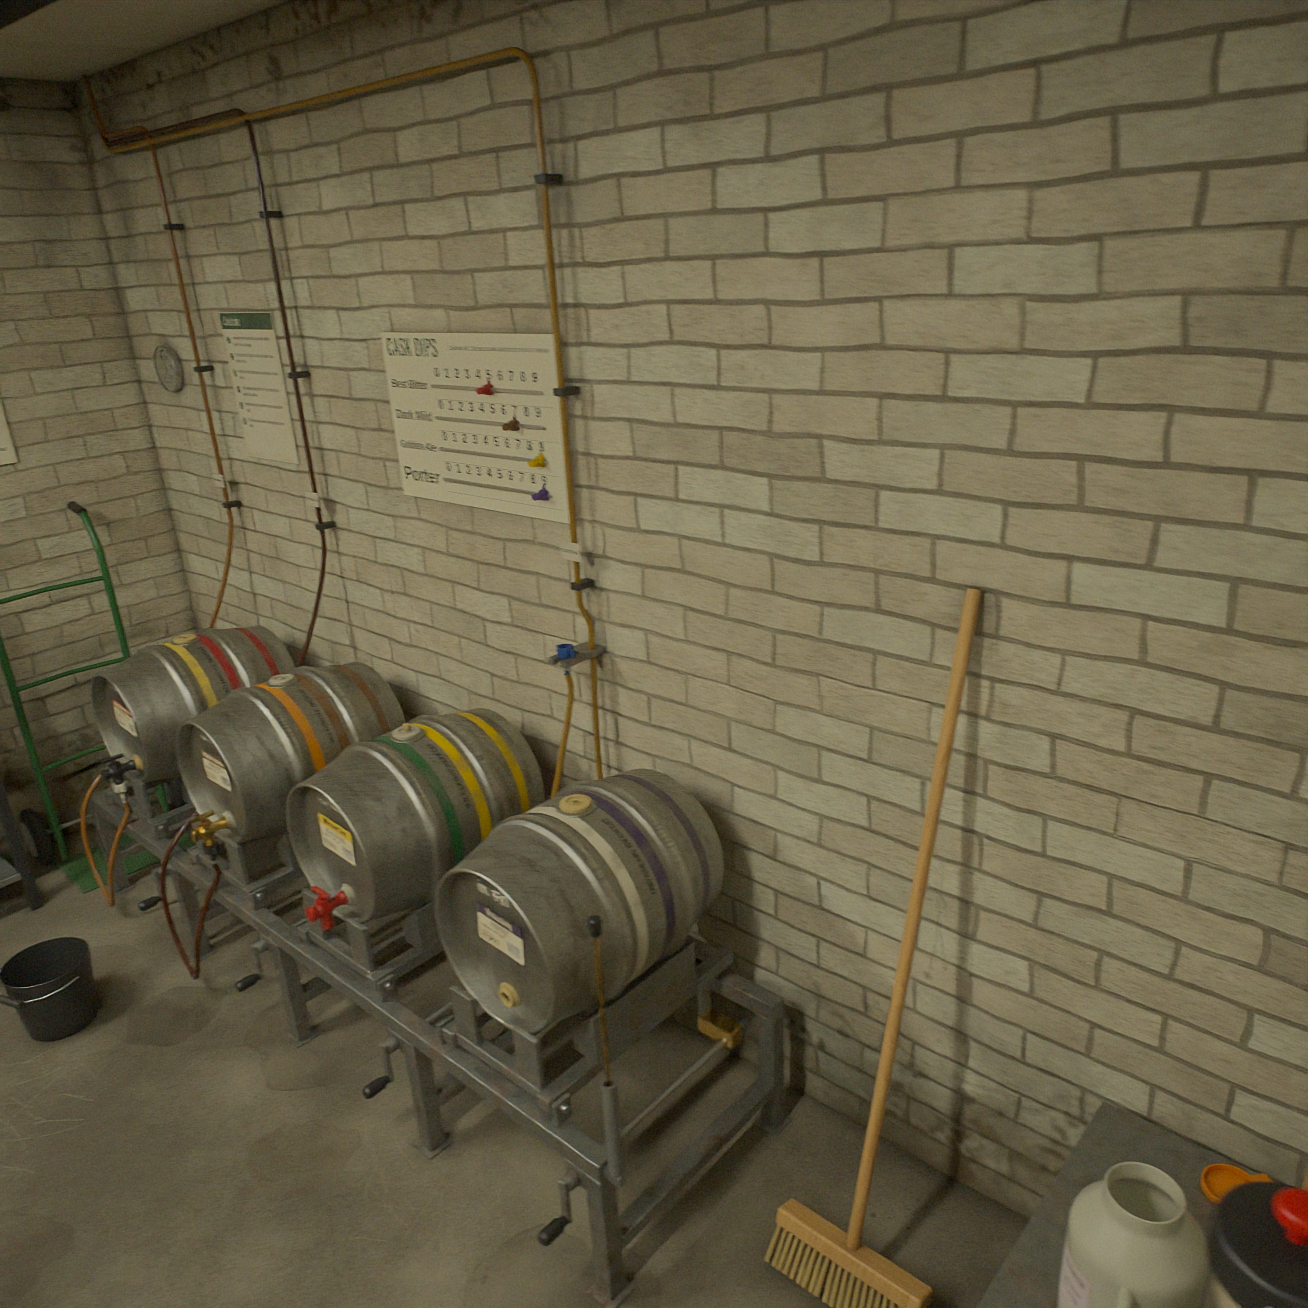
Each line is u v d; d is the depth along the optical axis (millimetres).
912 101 1514
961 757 1808
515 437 2302
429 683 2896
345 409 2750
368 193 2407
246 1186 2213
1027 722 1702
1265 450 1352
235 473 3276
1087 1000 1791
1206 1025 1658
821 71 1591
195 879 2756
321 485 2951
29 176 3163
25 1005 2609
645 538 2156
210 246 2949
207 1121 2389
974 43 1433
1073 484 1531
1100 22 1325
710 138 1757
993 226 1492
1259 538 1388
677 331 1932
